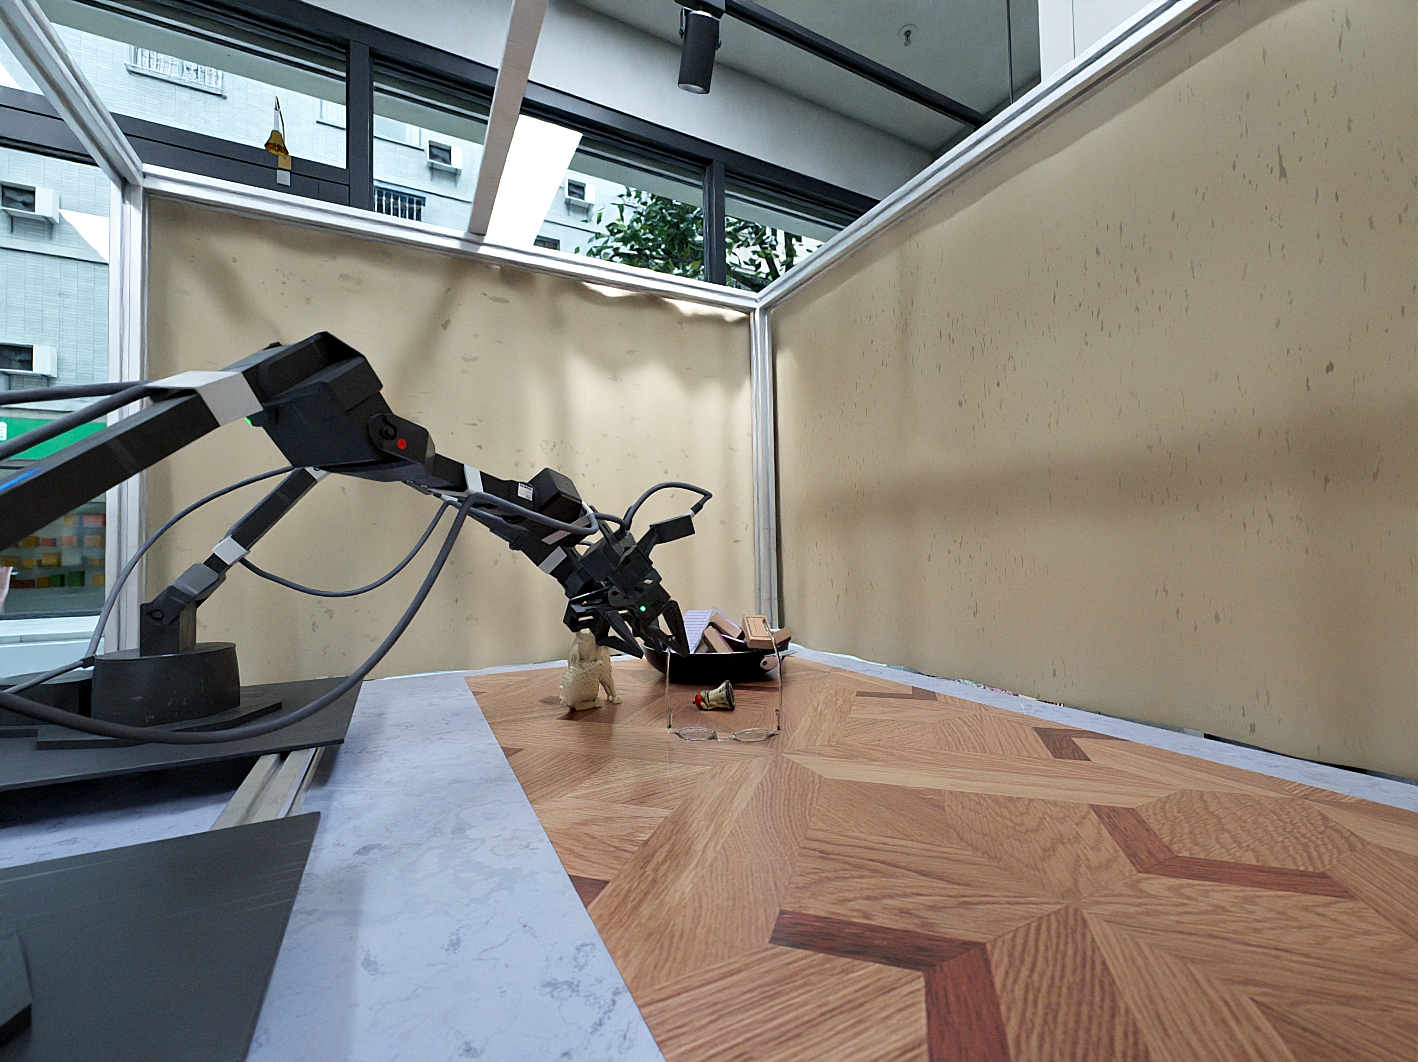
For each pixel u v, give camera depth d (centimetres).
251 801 48.0
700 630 109.1
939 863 43.8
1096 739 71.1
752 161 248.4
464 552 122.9
